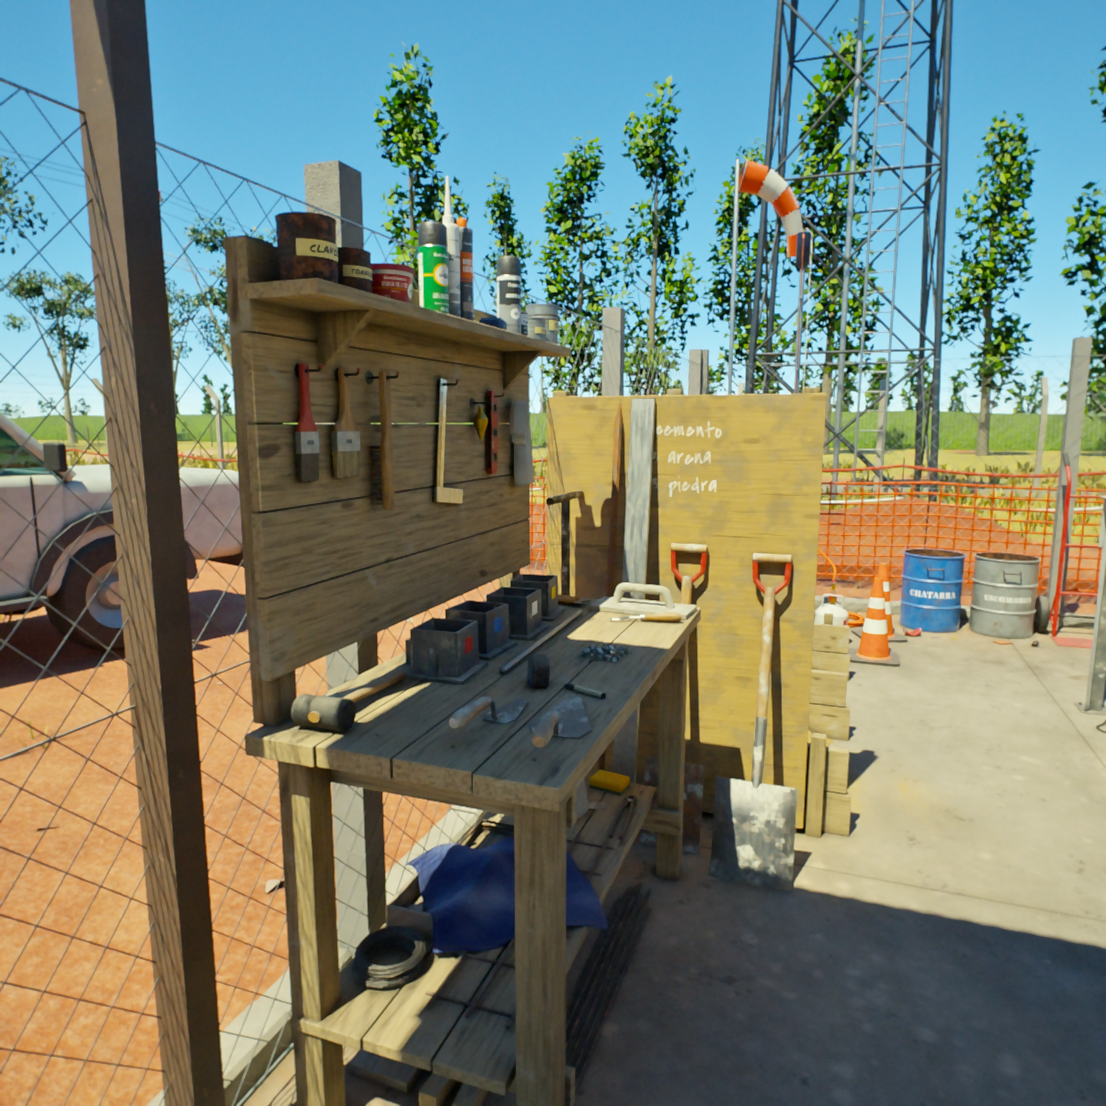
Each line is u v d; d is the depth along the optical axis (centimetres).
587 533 282.3
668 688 236.6
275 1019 177.5
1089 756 336.8
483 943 175.0
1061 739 354.9
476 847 212.1
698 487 266.1
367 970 161.4
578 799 231.9
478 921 179.6
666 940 216.8
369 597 169.3
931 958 209.6
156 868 132.1
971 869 251.4
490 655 188.3
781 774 270.5
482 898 186.1
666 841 244.1
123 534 123.6
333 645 158.0
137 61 115.3
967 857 258.4
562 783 123.2
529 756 133.2
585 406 275.7
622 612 233.2
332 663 190.8
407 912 177.8
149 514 121.7
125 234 115.0
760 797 245.1
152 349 120.6
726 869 245.6
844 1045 180.2
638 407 267.0
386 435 164.0
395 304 147.3
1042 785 309.8
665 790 241.7
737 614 267.8
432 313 160.5
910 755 337.8
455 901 180.7
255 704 146.7
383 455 164.3
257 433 134.2
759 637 266.3
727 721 274.4
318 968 151.2
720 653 271.8
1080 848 263.8
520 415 228.0
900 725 371.4
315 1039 153.8
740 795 246.9
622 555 279.0
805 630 260.6
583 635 209.2
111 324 118.3
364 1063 172.1
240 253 129.8
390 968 161.2
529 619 207.5
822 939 217.3
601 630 214.2
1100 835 272.2
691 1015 189.3
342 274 140.6
